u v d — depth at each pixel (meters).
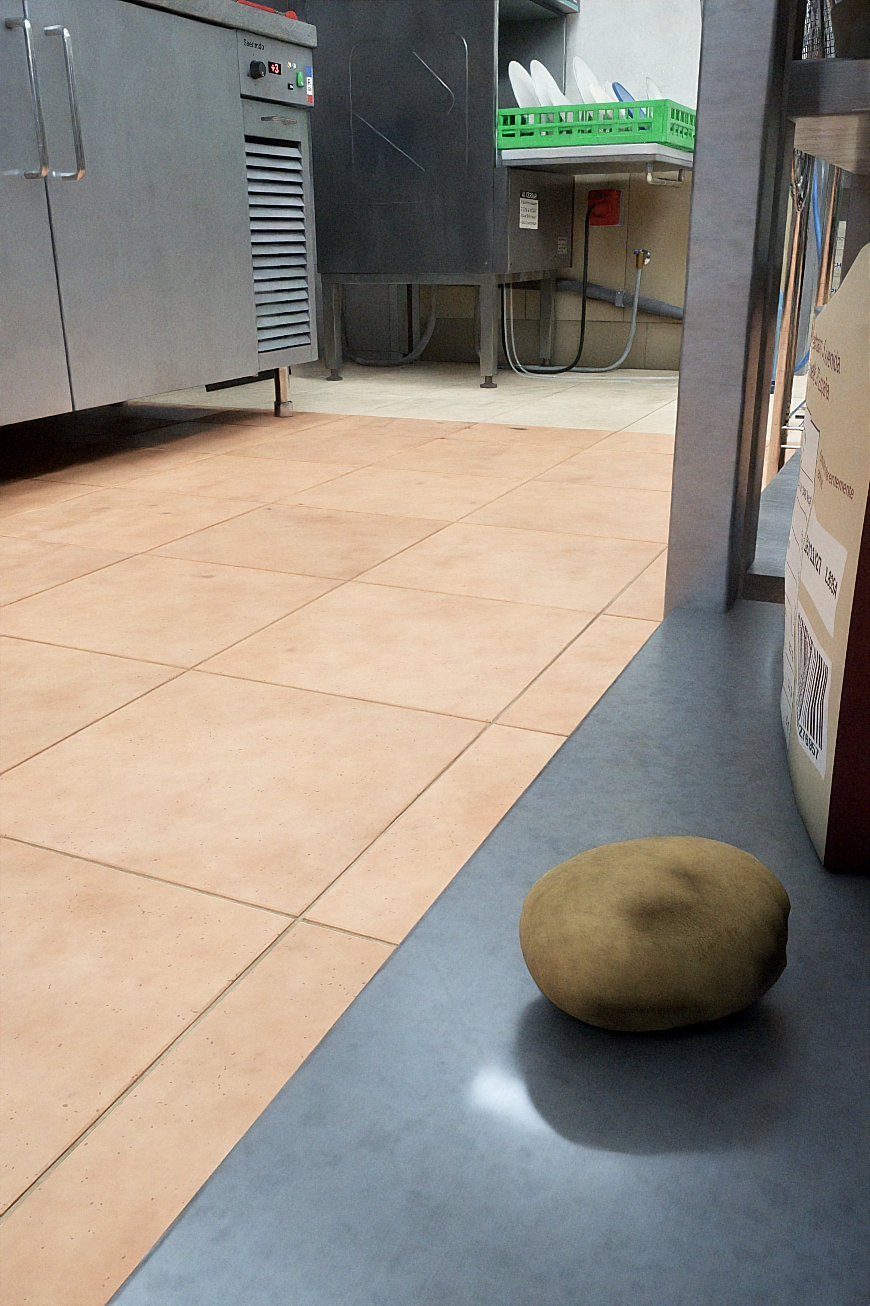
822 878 0.407
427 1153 0.287
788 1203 0.271
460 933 0.378
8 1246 0.497
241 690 1.104
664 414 2.749
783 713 0.508
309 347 2.711
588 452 2.283
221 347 2.353
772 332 0.734
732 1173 0.280
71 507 1.868
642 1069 0.315
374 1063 0.319
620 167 3.156
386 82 3.085
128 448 2.387
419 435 2.500
